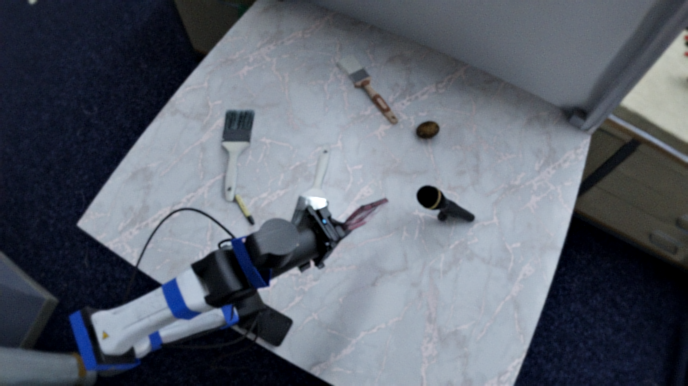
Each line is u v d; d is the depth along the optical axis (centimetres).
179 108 109.4
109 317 55.9
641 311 164.8
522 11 91.2
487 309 89.1
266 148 104.5
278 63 115.3
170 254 93.6
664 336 159.6
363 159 103.4
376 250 94.4
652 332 160.7
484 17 98.8
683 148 107.4
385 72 114.2
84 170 191.1
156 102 206.5
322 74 113.7
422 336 87.0
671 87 112.3
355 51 117.1
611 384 152.6
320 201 96.9
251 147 104.6
